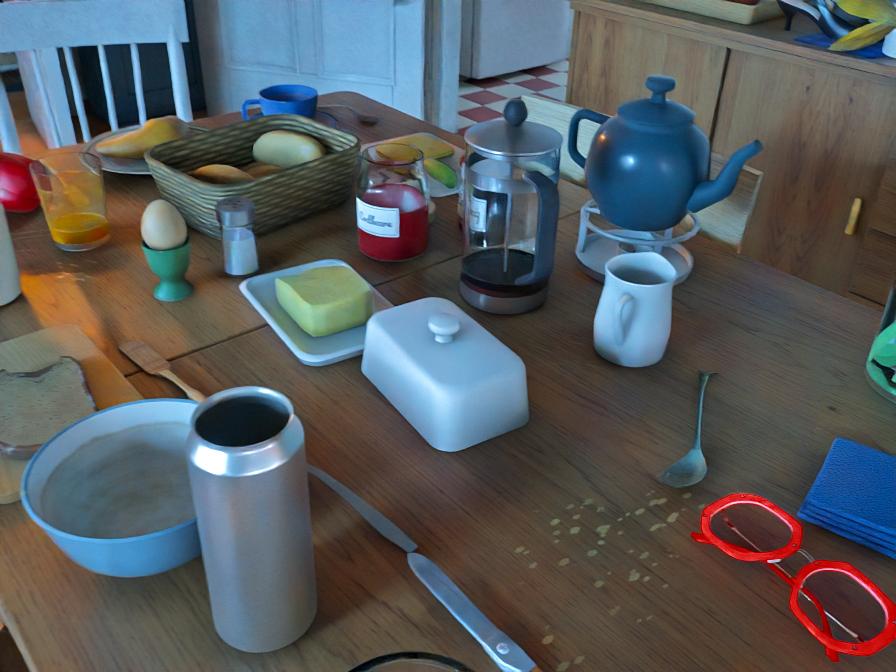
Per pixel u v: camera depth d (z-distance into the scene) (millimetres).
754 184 1069
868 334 909
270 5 3362
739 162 883
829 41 1832
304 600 552
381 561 628
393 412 777
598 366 847
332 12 3312
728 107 2027
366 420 766
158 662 553
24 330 877
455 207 1157
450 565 627
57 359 817
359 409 779
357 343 858
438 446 732
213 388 801
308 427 756
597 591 610
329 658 558
